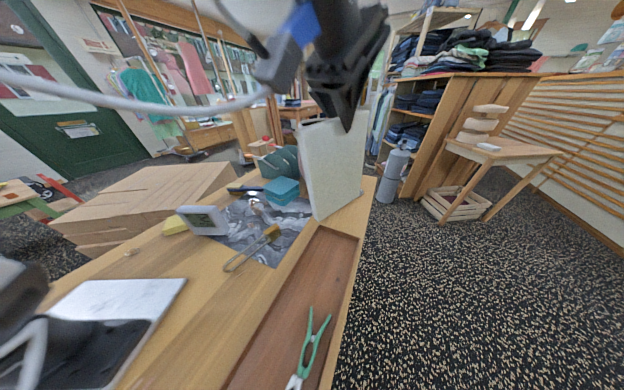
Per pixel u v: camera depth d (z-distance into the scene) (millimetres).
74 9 1978
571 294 958
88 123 2272
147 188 1129
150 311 239
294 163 586
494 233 1368
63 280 290
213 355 206
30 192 1089
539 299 937
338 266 305
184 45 2742
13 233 1411
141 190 1121
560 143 1730
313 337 206
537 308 899
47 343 173
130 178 1259
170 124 2773
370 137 2664
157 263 317
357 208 460
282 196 445
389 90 2042
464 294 963
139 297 256
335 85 173
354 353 751
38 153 1986
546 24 2762
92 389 171
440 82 1736
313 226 400
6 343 142
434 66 1241
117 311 240
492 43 1090
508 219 1513
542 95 2080
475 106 1122
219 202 490
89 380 176
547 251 1212
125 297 256
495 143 1193
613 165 1300
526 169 2040
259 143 2064
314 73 182
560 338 790
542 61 2904
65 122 2129
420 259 1164
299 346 210
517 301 929
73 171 2255
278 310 244
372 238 1332
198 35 3230
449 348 763
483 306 909
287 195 463
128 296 257
